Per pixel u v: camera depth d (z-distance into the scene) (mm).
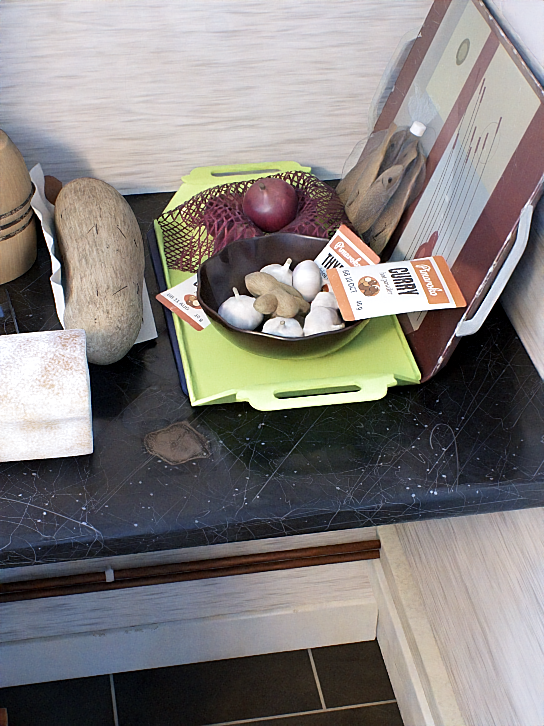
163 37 1654
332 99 1746
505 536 1663
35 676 2275
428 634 2046
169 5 1631
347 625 2339
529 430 1414
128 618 2251
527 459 1378
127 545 1302
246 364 1475
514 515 1622
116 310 1443
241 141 1758
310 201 1661
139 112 1708
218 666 2324
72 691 2276
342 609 2312
